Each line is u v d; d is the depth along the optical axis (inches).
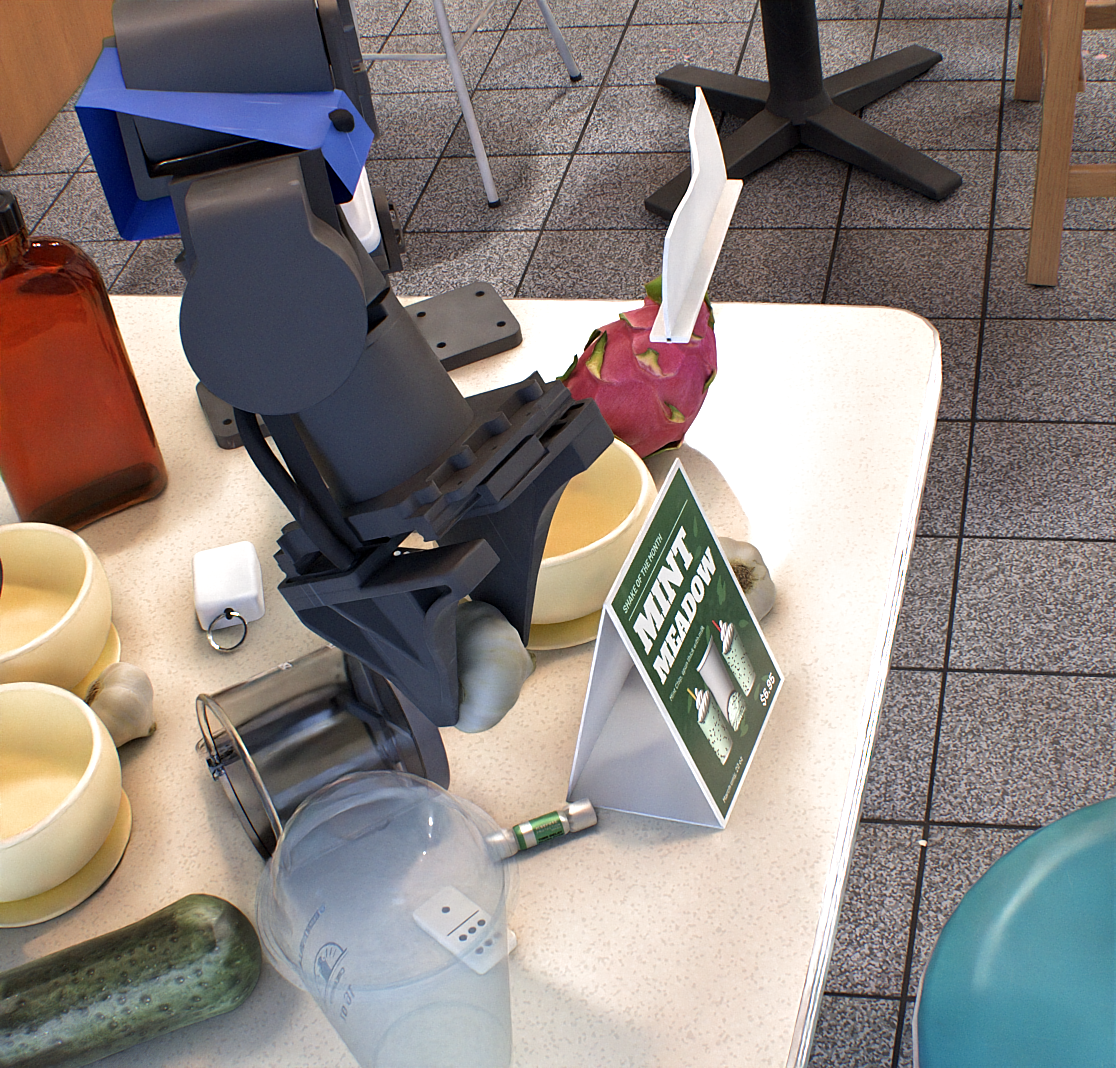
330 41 25.97
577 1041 34.00
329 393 24.38
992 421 91.82
